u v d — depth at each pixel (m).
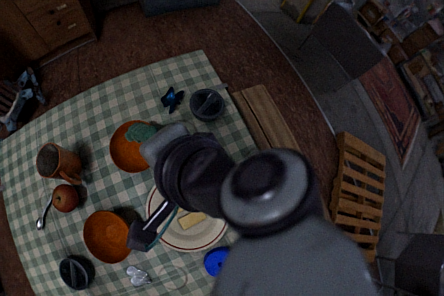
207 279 0.340
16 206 0.269
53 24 0.814
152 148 0.137
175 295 0.314
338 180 1.266
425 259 0.710
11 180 0.281
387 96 1.980
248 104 0.835
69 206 0.277
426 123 2.341
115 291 0.285
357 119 1.614
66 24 0.897
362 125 1.611
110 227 0.324
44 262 0.254
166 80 0.454
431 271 0.588
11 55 0.727
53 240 0.281
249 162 0.080
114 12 1.400
